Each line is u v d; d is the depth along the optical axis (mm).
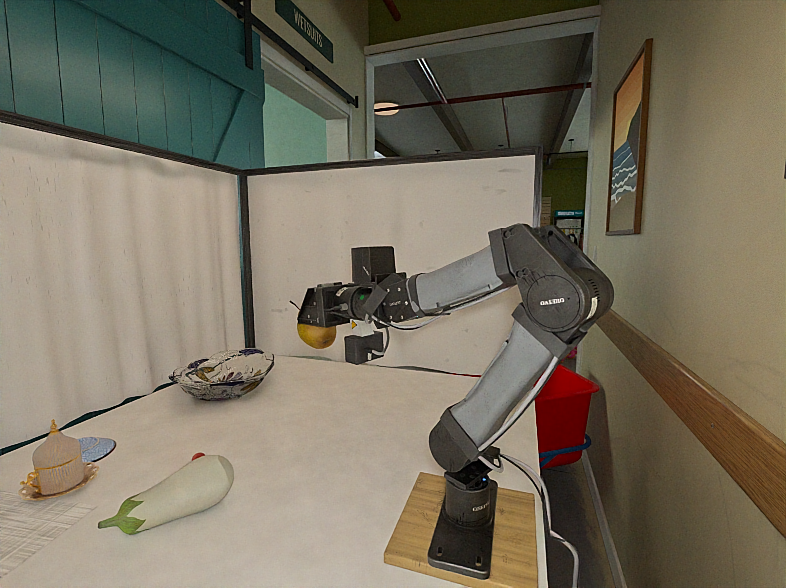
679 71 1039
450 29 2567
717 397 747
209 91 1312
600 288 389
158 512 534
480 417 477
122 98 1027
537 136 6848
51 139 817
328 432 829
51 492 611
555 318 380
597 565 1504
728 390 744
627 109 1530
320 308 683
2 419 756
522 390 446
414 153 8175
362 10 2638
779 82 619
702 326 863
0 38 776
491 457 540
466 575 450
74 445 636
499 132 6594
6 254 742
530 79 4409
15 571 471
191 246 1175
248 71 1470
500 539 506
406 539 508
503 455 546
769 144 643
